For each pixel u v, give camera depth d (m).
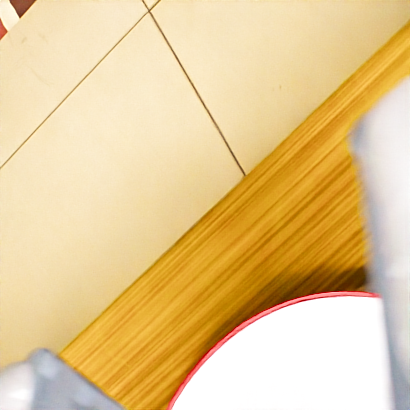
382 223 0.079
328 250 0.412
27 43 1.621
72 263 1.485
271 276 0.424
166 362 0.443
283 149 0.433
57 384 0.105
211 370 0.377
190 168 1.407
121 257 1.440
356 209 0.409
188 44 1.451
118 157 1.477
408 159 0.079
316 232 0.417
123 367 0.454
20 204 1.562
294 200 0.425
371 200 0.081
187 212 1.396
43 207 1.535
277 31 1.376
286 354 0.362
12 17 1.645
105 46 1.532
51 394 0.104
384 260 0.076
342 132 0.419
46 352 0.107
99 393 0.109
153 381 0.445
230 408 0.370
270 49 1.376
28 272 1.527
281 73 1.360
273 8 1.386
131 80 1.492
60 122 1.550
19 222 1.556
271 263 0.425
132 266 1.427
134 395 0.448
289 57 1.358
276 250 0.425
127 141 1.474
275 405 0.361
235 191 0.441
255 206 0.434
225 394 0.372
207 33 1.437
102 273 1.453
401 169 0.079
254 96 1.375
